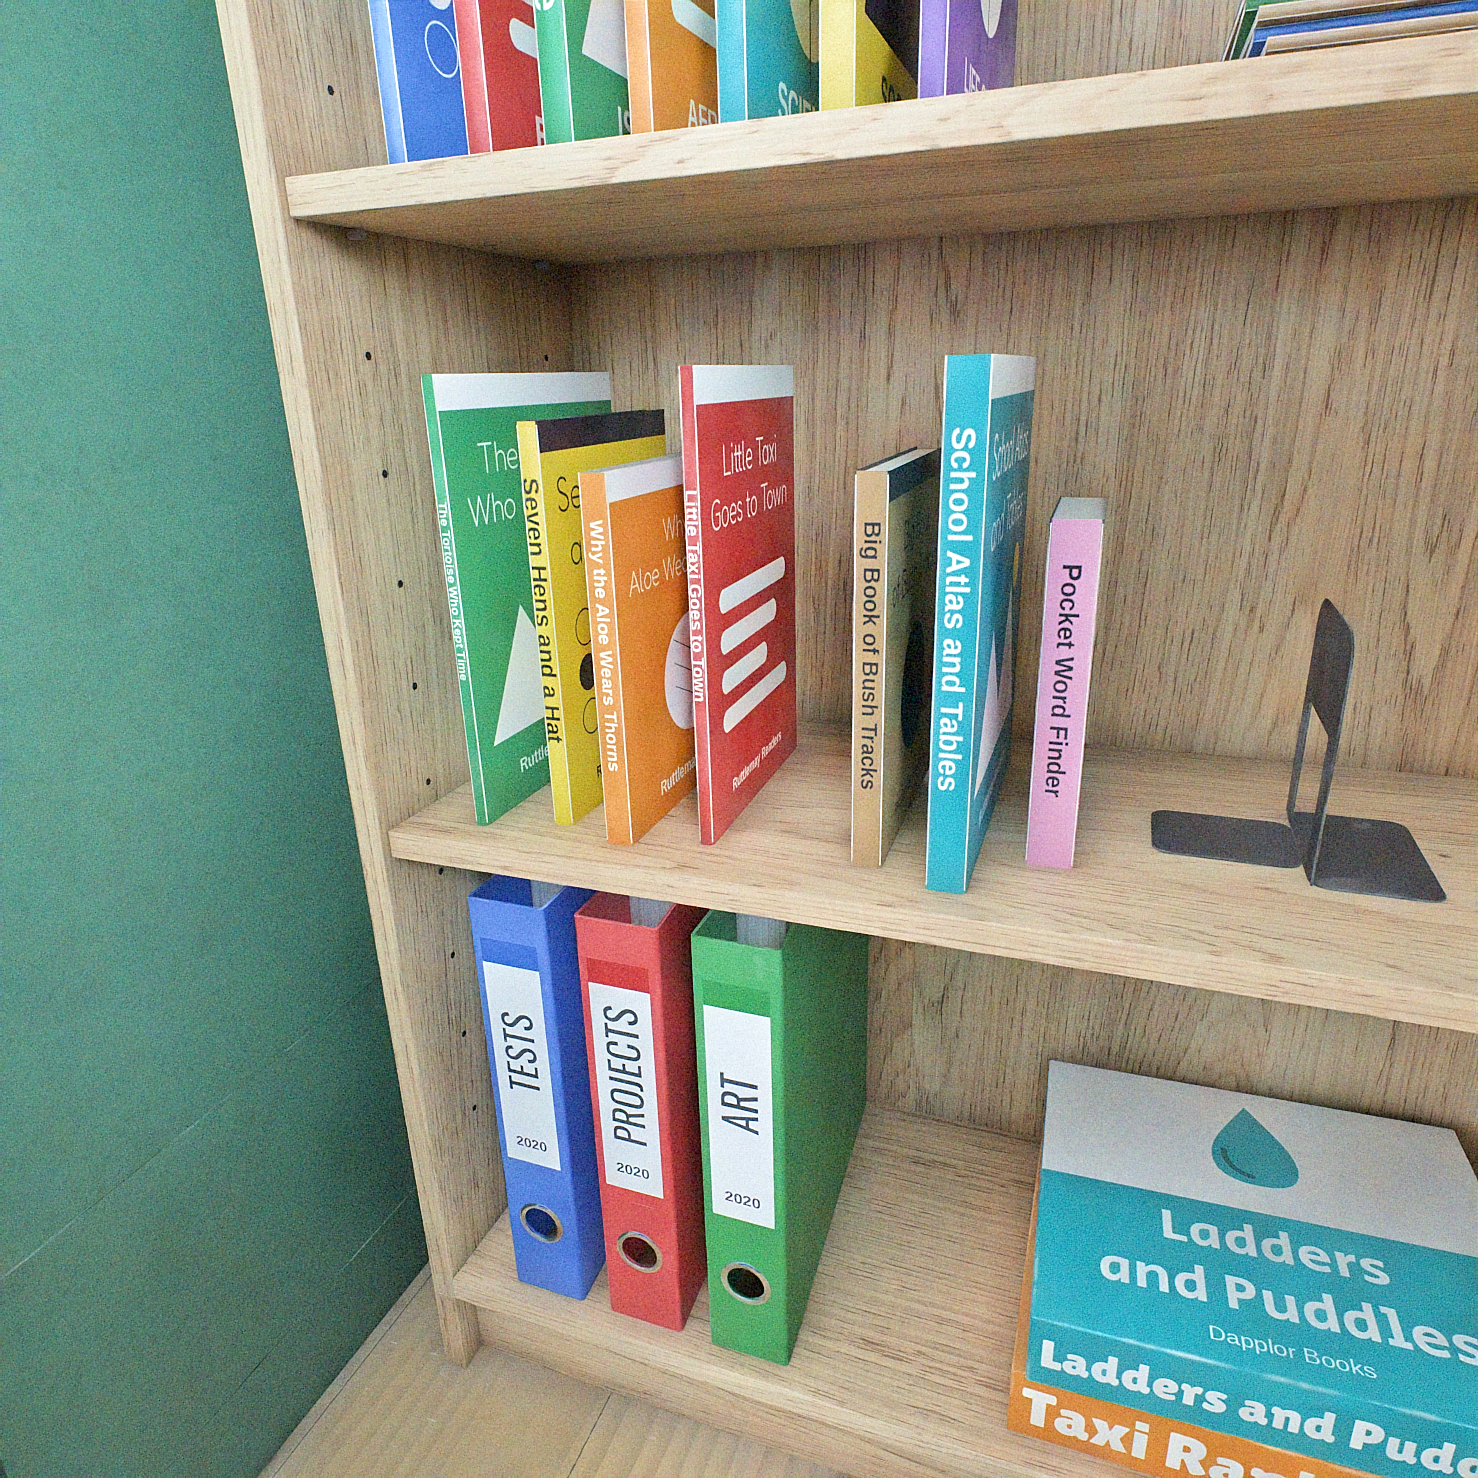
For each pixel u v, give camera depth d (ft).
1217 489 2.106
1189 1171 2.207
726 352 2.376
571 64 1.503
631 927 1.916
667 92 1.523
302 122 1.659
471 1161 2.423
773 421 2.026
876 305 2.226
